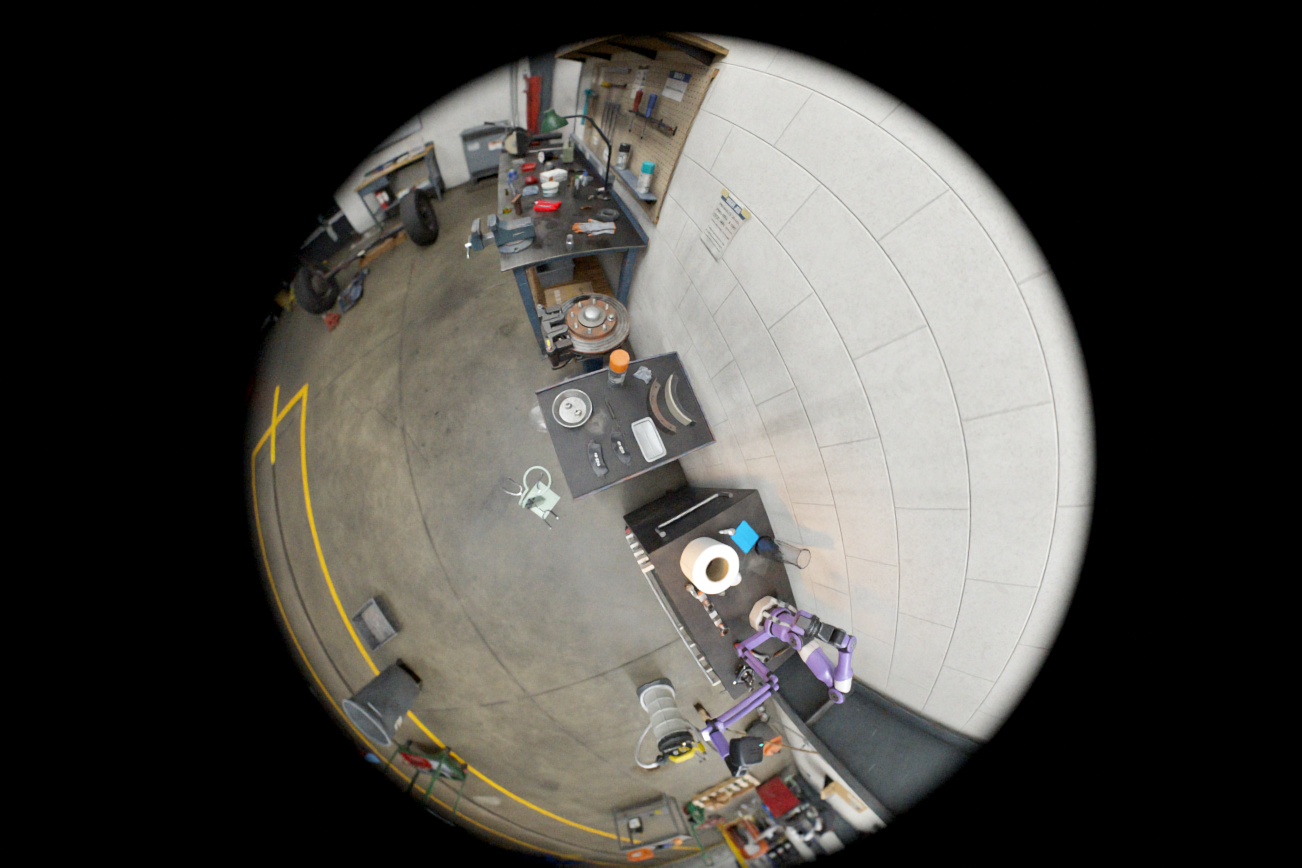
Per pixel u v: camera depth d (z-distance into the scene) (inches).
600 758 45.16
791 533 33.98
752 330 26.39
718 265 25.45
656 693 53.67
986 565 7.26
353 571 29.83
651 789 45.29
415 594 39.49
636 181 25.54
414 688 26.15
